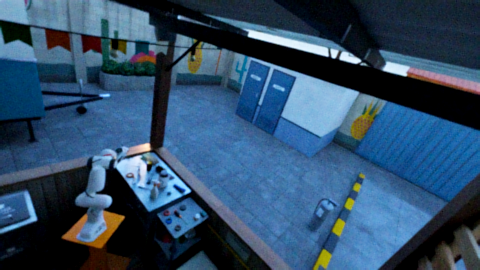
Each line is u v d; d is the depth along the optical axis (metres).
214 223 2.194
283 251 3.049
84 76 6.166
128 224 2.479
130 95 6.493
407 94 0.982
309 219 3.819
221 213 2.109
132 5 2.068
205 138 5.425
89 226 1.685
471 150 5.602
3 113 2.978
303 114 6.059
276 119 6.646
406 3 0.371
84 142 3.921
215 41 1.718
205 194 2.281
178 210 2.106
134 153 2.554
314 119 5.873
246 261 1.959
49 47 1.499
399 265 1.110
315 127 5.899
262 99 6.895
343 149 7.713
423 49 0.619
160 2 1.191
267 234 3.240
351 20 0.419
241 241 1.959
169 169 2.506
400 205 5.308
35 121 4.055
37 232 1.678
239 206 3.602
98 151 3.811
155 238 2.156
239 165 4.746
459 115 0.883
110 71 6.159
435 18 0.365
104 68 6.094
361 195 5.323
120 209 2.603
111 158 1.698
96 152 3.772
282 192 4.309
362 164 6.938
